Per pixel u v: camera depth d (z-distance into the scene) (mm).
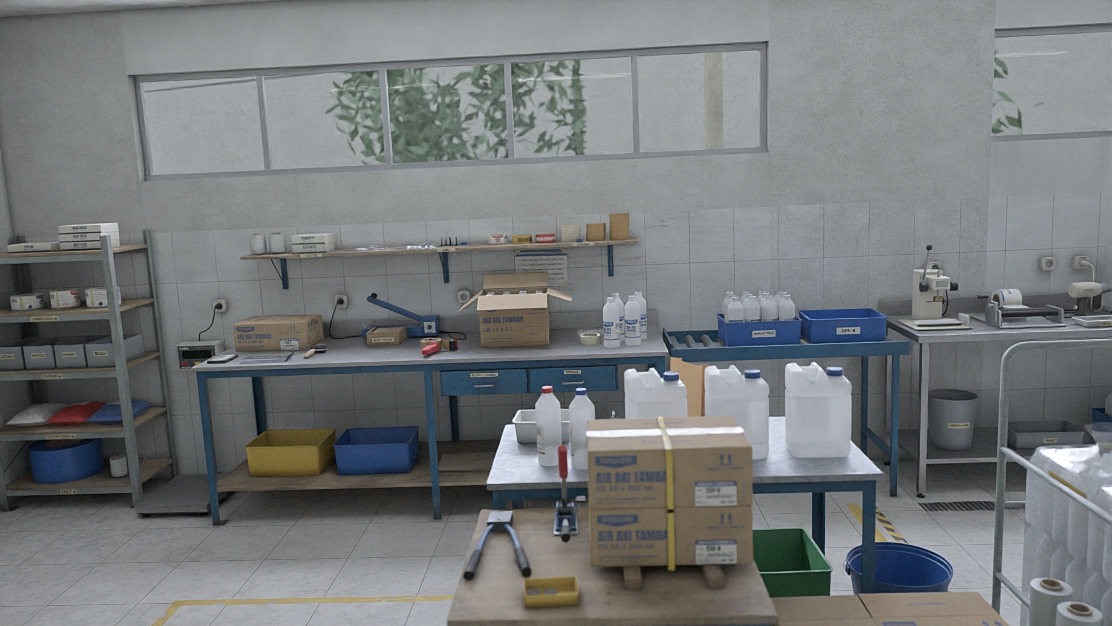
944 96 4623
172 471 5163
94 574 3924
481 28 4682
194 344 4906
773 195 4749
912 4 4557
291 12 4716
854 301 4821
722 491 2087
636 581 2066
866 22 4582
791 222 4768
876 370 4877
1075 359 4814
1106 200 4669
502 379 4222
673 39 4643
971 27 4561
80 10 4715
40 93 4853
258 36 4745
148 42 4779
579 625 1952
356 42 4725
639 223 4809
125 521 4544
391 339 4624
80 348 4636
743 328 4414
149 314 5028
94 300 4625
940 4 4551
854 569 3131
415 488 4838
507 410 5018
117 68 4810
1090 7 4518
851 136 4680
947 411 4432
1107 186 4657
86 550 4194
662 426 2254
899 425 4921
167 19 4754
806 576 2806
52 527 4507
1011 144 4646
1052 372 4831
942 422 4462
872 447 4949
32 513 4720
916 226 4739
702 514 2100
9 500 4878
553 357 4192
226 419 5109
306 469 4526
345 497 4748
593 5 4635
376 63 4807
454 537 4151
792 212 4759
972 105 4624
